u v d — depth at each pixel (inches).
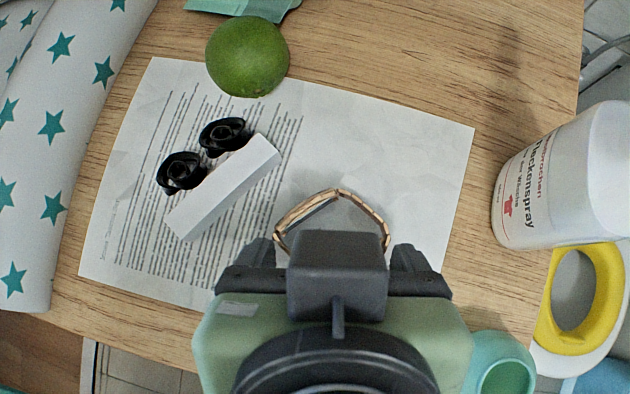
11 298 6.99
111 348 40.02
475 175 11.37
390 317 4.79
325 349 3.58
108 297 9.36
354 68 10.67
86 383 38.98
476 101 11.38
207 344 3.90
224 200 9.29
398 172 10.91
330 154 10.55
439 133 11.13
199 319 9.92
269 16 9.37
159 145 9.59
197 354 3.92
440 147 11.13
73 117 7.82
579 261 38.45
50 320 8.91
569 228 7.48
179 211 8.95
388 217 10.86
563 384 50.95
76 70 7.17
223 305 4.47
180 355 9.80
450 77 11.23
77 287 9.13
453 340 4.58
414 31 11.01
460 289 11.29
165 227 9.68
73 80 7.23
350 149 10.65
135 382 40.63
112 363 40.02
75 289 9.12
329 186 10.55
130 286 9.48
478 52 11.41
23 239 7.14
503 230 10.50
